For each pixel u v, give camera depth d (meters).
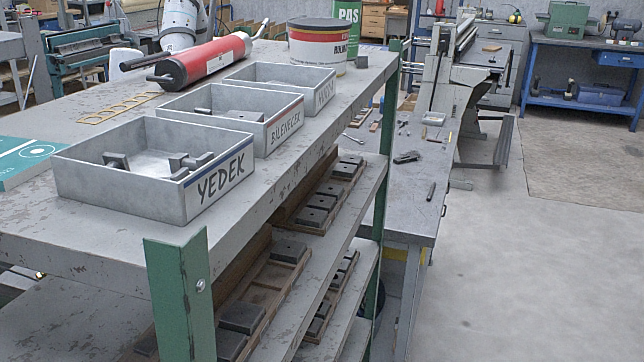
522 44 5.179
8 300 1.343
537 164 4.207
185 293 0.386
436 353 2.195
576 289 2.650
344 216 1.047
